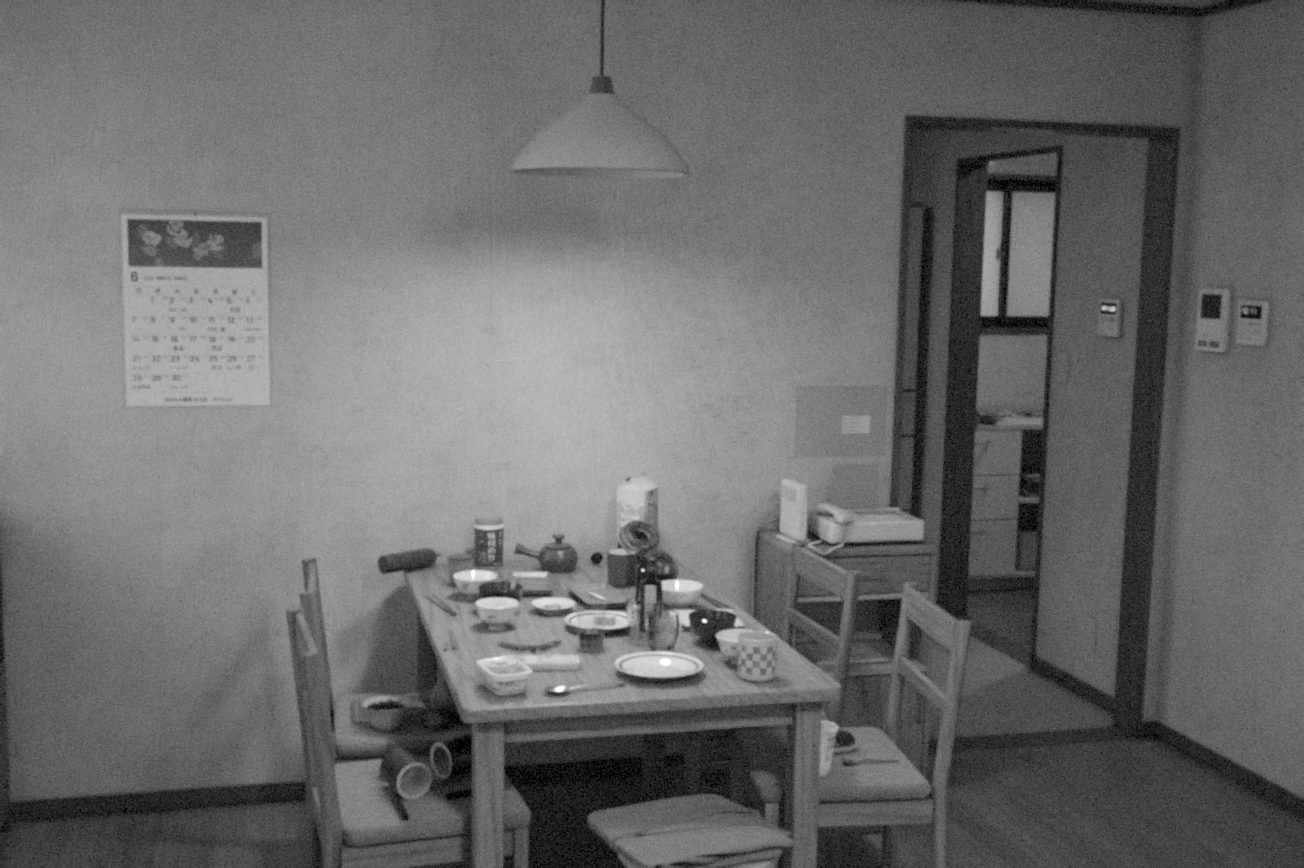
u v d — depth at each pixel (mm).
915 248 6403
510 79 4062
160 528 3978
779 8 4229
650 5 4134
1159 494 4753
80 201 3823
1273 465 4270
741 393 4349
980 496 6846
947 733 3184
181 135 3865
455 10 4001
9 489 3869
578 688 2962
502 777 2890
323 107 3946
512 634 3371
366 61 3959
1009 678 5518
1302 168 4134
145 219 3865
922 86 4370
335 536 4100
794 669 3127
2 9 3720
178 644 4029
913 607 3467
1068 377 5362
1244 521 4401
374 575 4142
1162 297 4658
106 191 3836
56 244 3822
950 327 6270
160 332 3911
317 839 3242
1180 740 4716
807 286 4358
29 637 3929
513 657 3113
